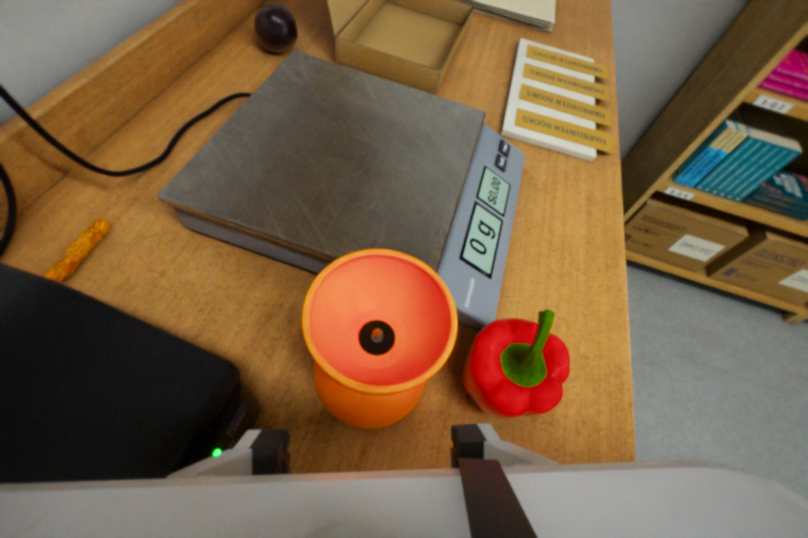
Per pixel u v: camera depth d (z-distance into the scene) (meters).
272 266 0.416
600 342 0.423
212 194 0.379
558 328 0.425
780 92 1.018
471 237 0.425
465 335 0.405
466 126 0.495
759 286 1.548
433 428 0.351
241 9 0.648
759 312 1.654
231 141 0.422
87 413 0.211
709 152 1.190
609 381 0.400
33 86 0.413
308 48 0.648
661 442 1.291
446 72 0.651
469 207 0.444
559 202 0.534
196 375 0.238
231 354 0.360
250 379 0.351
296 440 0.330
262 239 0.387
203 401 0.233
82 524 0.075
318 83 0.499
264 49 0.629
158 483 0.089
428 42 0.708
